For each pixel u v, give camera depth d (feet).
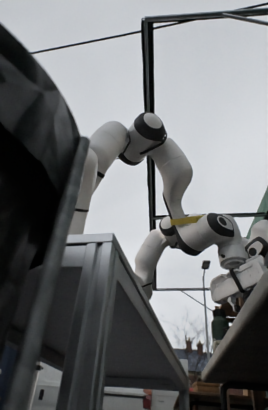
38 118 0.766
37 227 0.948
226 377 3.752
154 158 3.576
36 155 0.743
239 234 3.363
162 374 4.177
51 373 17.776
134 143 3.428
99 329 1.213
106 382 4.635
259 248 3.882
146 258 4.746
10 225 0.783
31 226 0.879
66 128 0.894
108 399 16.675
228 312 6.898
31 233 0.909
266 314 1.940
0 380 10.083
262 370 3.265
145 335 2.240
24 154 0.827
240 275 3.055
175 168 3.411
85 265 1.409
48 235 1.346
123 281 1.601
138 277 4.665
